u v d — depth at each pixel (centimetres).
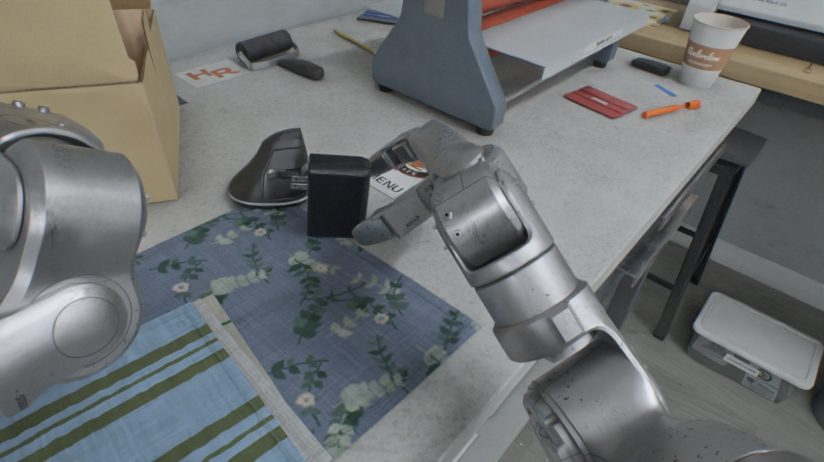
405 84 77.4
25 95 45.4
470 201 29.2
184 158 63.7
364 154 66.8
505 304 29.5
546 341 28.6
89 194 20.3
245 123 71.6
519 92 75.8
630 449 25.2
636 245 81.5
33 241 19.3
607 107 81.0
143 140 51.4
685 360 155.2
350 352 42.1
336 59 91.8
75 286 20.8
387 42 75.9
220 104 75.7
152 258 49.4
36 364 19.7
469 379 40.8
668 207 70.2
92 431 35.3
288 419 36.9
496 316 30.6
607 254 53.7
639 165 68.4
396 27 73.4
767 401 145.4
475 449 108.9
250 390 38.5
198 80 81.6
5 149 22.9
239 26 96.8
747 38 109.3
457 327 44.8
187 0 87.2
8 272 20.2
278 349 41.9
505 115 77.9
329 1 110.0
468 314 46.2
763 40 107.6
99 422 35.8
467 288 48.7
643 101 84.7
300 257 50.6
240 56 85.6
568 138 73.3
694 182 75.7
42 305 19.9
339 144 68.5
